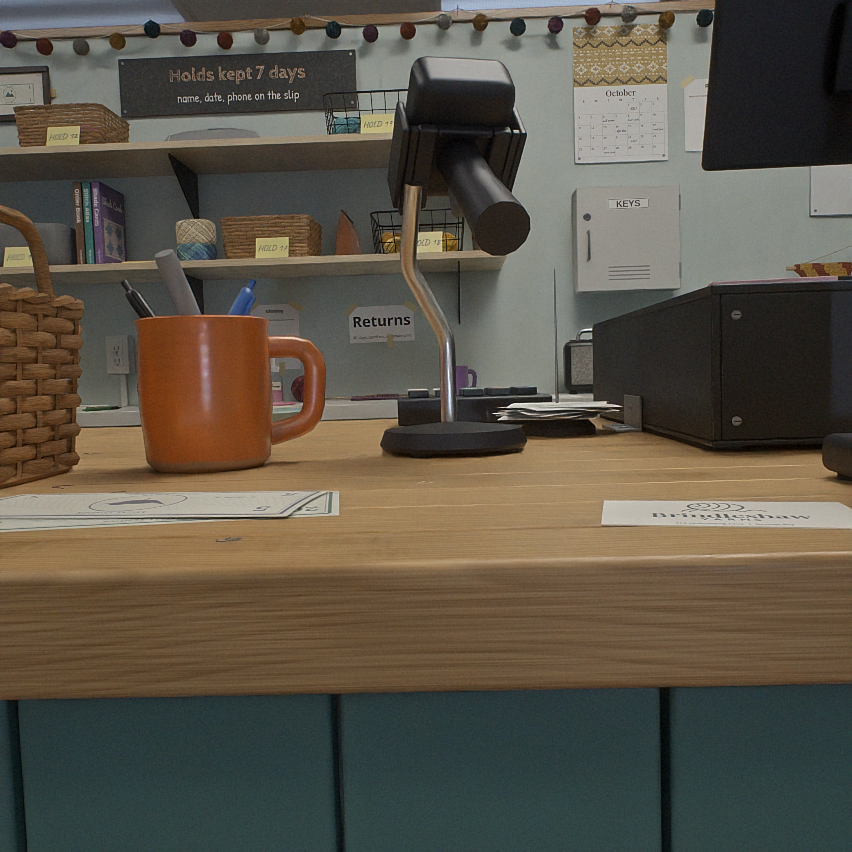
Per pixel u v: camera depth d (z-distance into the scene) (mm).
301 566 235
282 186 2427
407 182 512
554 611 232
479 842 287
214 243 2291
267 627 235
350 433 759
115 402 2487
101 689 238
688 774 283
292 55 2388
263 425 492
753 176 2388
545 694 283
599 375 859
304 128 2414
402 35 2343
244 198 2433
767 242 2401
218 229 2441
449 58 493
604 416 853
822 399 488
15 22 4084
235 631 235
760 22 659
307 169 2407
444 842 288
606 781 284
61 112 2176
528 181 2407
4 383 426
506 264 2426
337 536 275
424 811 287
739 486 359
